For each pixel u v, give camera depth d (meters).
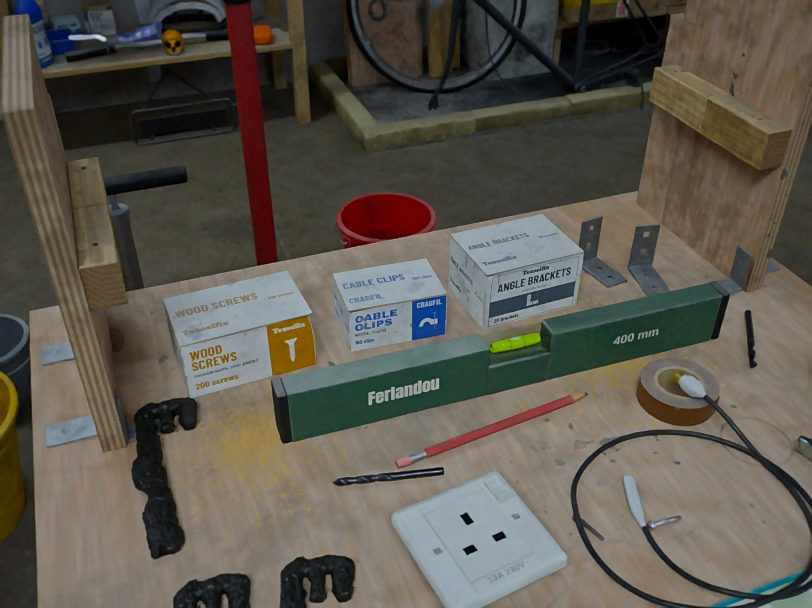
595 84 3.180
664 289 0.812
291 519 0.587
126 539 0.572
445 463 0.630
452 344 0.666
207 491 0.607
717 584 0.545
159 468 0.610
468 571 0.520
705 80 0.804
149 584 0.543
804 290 0.816
